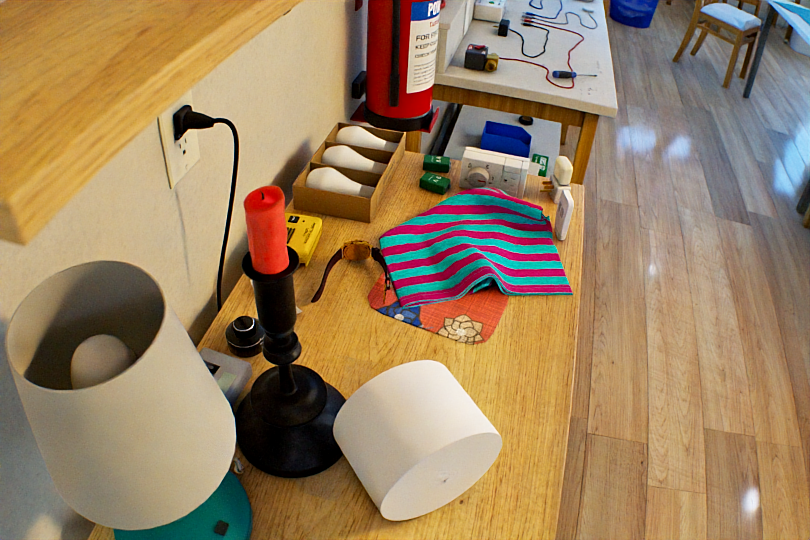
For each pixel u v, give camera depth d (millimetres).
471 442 538
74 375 383
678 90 3546
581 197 1032
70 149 196
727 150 3011
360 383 722
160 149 643
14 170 183
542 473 640
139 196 623
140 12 304
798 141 3230
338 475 629
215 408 441
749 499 1498
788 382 1827
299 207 960
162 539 530
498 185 1008
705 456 1617
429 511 598
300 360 743
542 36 1898
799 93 3881
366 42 1331
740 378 1840
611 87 1634
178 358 388
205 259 814
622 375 1845
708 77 3801
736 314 2068
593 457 1622
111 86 230
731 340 1969
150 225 658
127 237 616
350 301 821
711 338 1974
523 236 928
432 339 779
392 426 535
